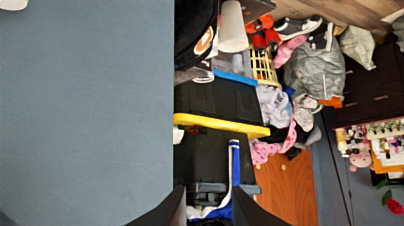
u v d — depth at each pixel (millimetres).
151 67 621
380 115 2476
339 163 3265
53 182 479
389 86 2455
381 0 2140
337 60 2519
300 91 2599
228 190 2057
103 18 592
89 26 573
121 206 523
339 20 2386
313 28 2293
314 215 3230
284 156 3215
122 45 599
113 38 593
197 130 2057
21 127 475
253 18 1251
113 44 590
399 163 2511
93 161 517
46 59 519
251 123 2275
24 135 474
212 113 2110
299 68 2574
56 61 526
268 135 2346
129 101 577
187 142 2128
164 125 603
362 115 2578
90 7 584
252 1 1145
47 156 483
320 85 2515
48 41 528
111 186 522
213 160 2100
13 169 456
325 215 3279
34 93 496
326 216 3269
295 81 2630
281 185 3092
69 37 548
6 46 492
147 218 96
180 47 791
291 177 3192
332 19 2375
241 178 2173
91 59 559
